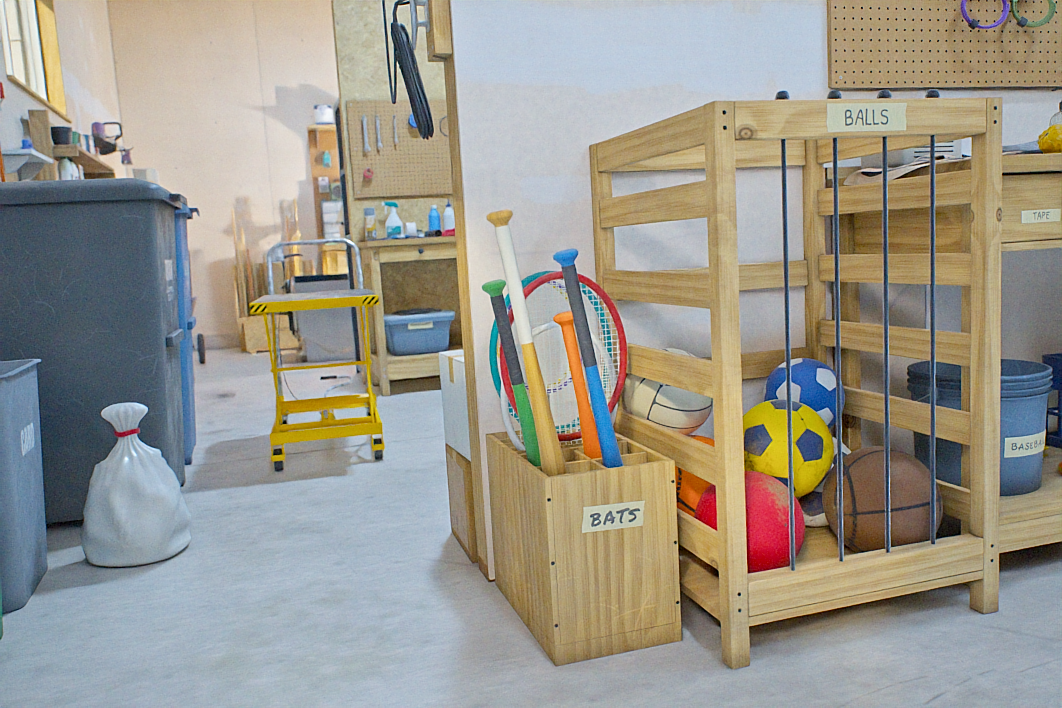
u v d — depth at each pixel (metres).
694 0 2.033
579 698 1.500
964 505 1.768
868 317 2.264
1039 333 2.436
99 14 7.164
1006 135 2.334
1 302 2.510
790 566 1.603
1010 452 1.931
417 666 1.652
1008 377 1.897
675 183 2.066
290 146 8.154
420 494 2.828
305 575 2.164
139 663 1.735
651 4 2.003
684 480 1.868
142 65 7.721
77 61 5.990
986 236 1.633
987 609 1.726
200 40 7.838
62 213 2.516
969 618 1.715
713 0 2.047
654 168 2.023
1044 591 1.818
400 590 2.030
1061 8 2.317
